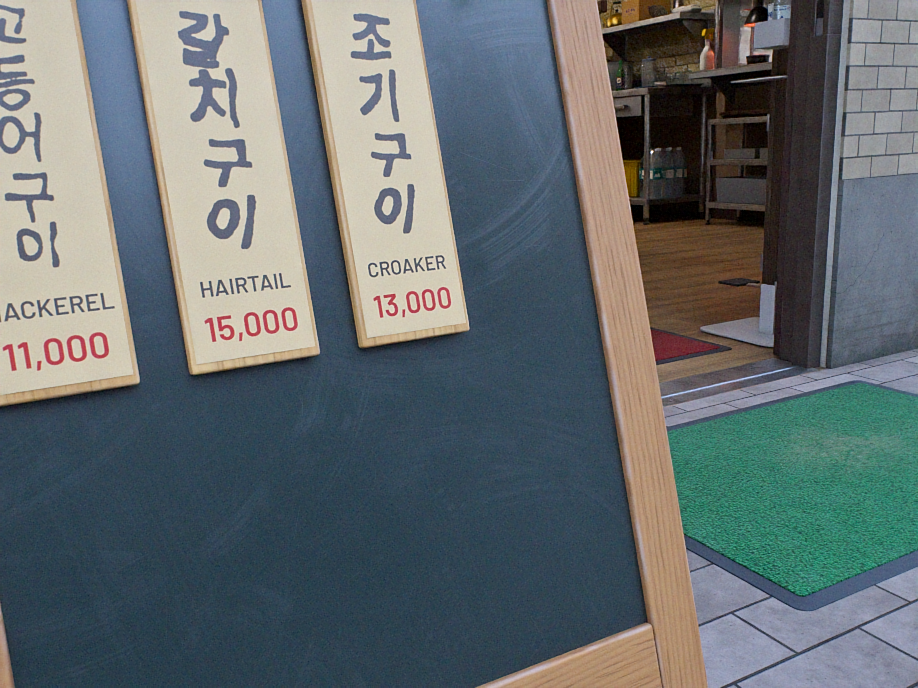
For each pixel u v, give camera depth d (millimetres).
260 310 462
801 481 1382
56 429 422
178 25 452
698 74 5166
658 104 5330
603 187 579
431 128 517
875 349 2096
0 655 400
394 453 503
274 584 466
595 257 573
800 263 2006
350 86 495
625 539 576
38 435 419
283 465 473
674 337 2389
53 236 418
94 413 431
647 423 583
